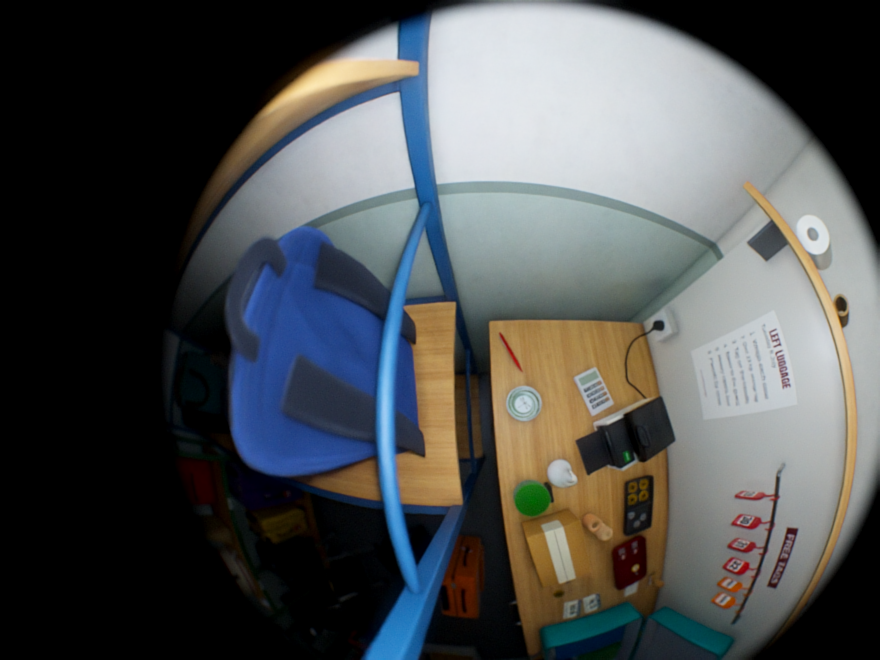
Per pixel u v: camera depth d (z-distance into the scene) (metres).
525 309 0.711
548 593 0.415
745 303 0.310
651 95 0.082
